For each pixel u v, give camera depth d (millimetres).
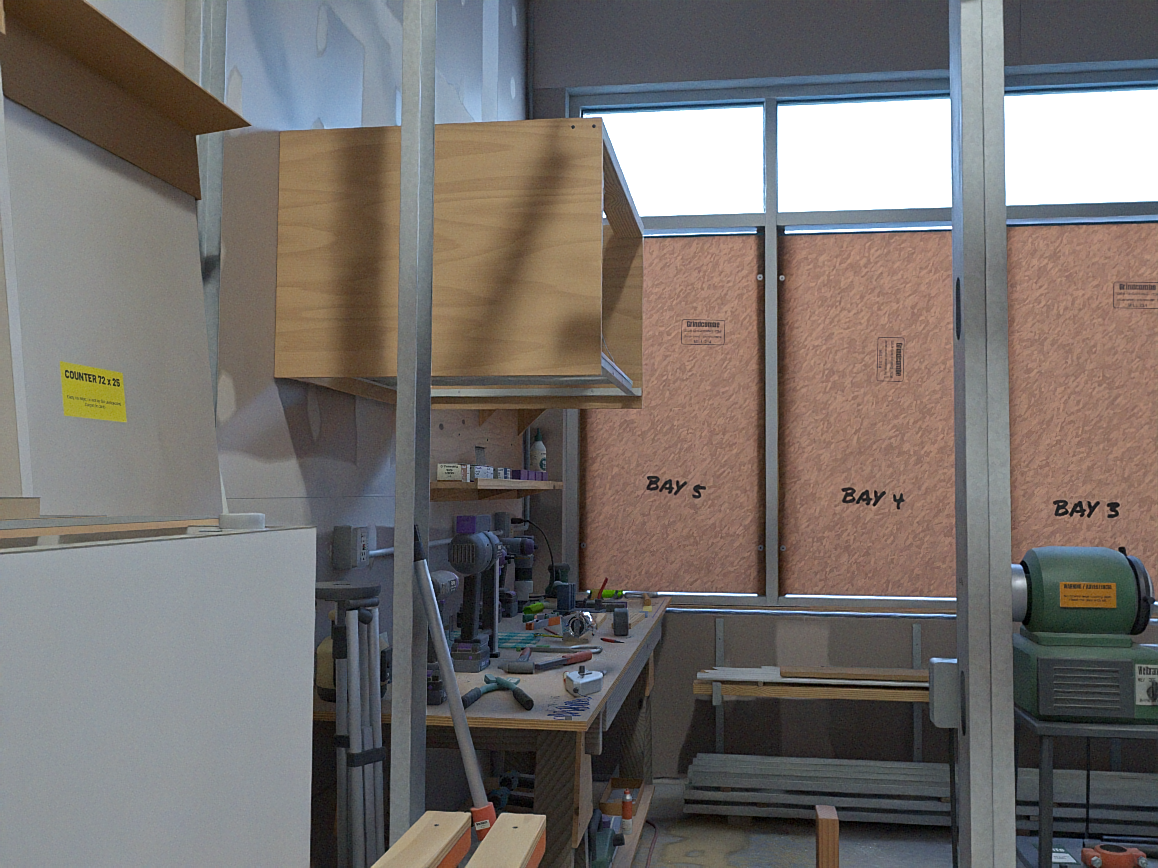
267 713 835
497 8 4218
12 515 914
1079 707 2601
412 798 1817
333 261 2205
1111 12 4462
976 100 1658
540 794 2332
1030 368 4579
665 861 3607
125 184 1575
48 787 573
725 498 4734
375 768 1941
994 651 1609
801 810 3966
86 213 1468
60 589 583
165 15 1797
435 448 3298
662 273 4830
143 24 1732
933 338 4644
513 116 4510
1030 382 4576
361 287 2193
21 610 551
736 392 4753
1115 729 2575
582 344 2120
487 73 4048
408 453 1757
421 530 1841
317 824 2432
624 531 4790
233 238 2036
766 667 4278
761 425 4729
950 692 1704
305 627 908
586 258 2129
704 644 4559
